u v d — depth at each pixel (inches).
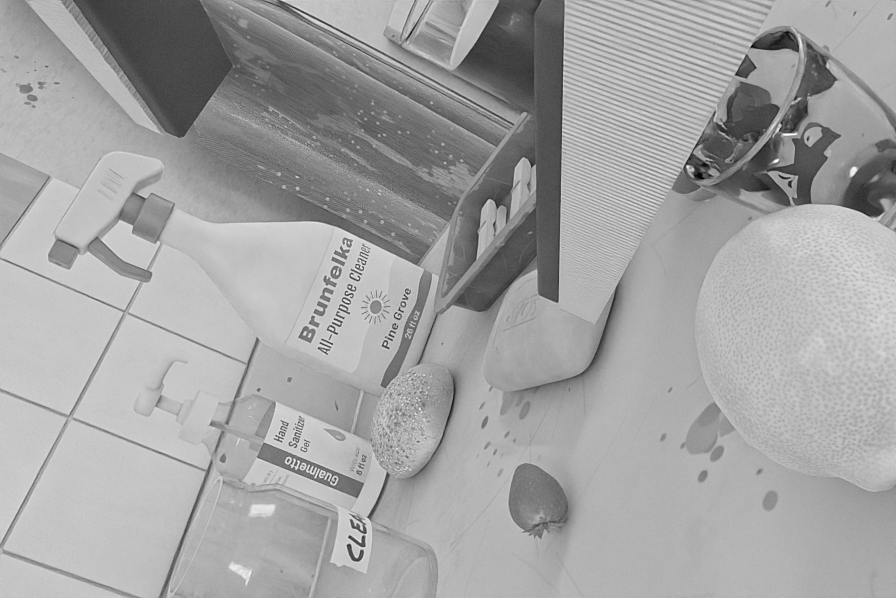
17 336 27.31
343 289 26.13
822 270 8.14
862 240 8.28
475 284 22.11
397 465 21.80
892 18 12.46
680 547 11.63
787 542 9.95
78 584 23.96
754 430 8.57
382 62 44.04
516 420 18.26
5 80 33.48
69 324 28.39
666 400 13.47
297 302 25.61
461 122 43.21
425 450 21.51
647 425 13.65
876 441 7.95
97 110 34.79
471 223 25.24
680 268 14.83
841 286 8.01
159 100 2.83
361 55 41.90
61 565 24.02
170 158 35.12
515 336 17.26
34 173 31.23
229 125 34.66
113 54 2.64
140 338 29.33
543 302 16.60
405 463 21.64
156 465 26.97
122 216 25.25
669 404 13.34
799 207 8.95
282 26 40.54
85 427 26.62
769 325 8.22
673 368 13.68
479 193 25.16
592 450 14.86
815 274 8.15
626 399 14.57
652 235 16.30
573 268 2.34
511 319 17.86
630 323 15.59
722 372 8.73
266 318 25.54
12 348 27.00
